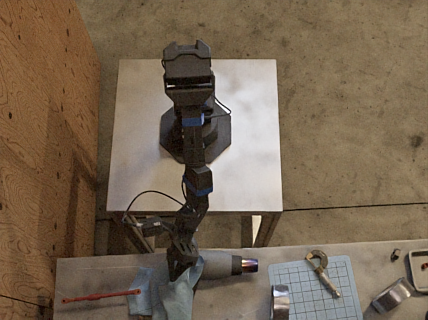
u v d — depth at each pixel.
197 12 2.593
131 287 1.287
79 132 1.993
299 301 1.272
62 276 1.299
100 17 2.584
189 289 1.224
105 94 2.421
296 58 2.491
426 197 2.227
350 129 2.349
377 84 2.436
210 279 1.261
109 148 2.318
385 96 2.412
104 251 2.145
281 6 2.605
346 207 2.224
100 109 2.392
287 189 2.243
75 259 1.315
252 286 1.288
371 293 1.281
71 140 1.872
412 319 1.257
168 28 2.558
